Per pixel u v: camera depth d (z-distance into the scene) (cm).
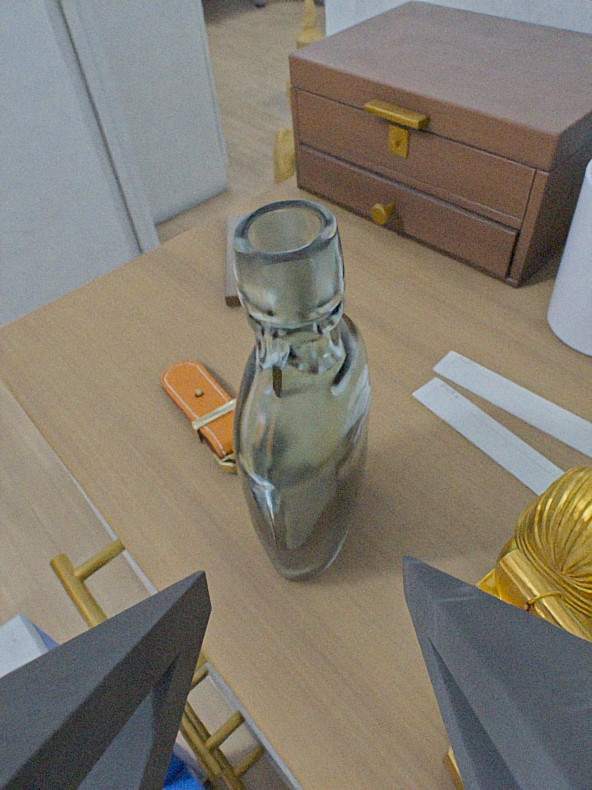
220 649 24.2
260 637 24.4
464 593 9.4
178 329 37.8
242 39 296.7
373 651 23.7
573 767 5.2
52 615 103.2
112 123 139.1
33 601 105.2
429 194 38.9
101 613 35.0
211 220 46.2
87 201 142.0
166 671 10.1
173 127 172.0
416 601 10.7
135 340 37.4
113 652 8.4
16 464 126.2
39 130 125.8
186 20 157.5
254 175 202.8
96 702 7.4
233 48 289.0
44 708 7.0
